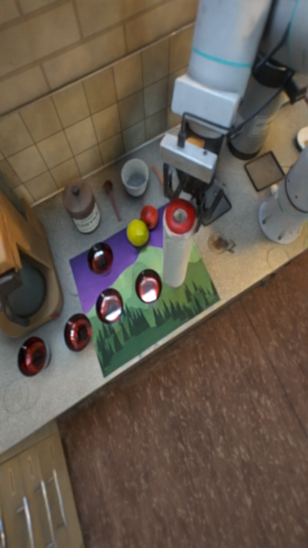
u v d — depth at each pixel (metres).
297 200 0.706
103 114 0.800
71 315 0.816
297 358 1.619
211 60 0.328
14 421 0.737
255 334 1.667
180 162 0.368
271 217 0.827
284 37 0.301
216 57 0.324
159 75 0.798
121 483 1.466
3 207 0.575
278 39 0.319
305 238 0.861
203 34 0.323
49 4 0.549
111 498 1.448
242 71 0.334
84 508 1.441
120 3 0.612
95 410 1.575
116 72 0.721
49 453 1.239
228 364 1.622
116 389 1.604
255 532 1.387
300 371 1.597
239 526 1.395
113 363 0.769
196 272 0.840
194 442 1.509
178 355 1.647
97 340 0.790
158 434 1.527
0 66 0.586
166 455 1.496
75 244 0.884
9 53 0.577
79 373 0.766
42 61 0.619
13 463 0.963
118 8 0.618
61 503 1.120
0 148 0.716
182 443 1.510
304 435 1.502
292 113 1.008
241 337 1.665
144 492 1.450
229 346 1.652
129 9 0.631
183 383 1.600
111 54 0.687
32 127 0.717
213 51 0.322
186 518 1.412
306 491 1.429
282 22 0.305
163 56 0.758
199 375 1.609
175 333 0.788
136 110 0.852
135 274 0.845
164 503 1.433
